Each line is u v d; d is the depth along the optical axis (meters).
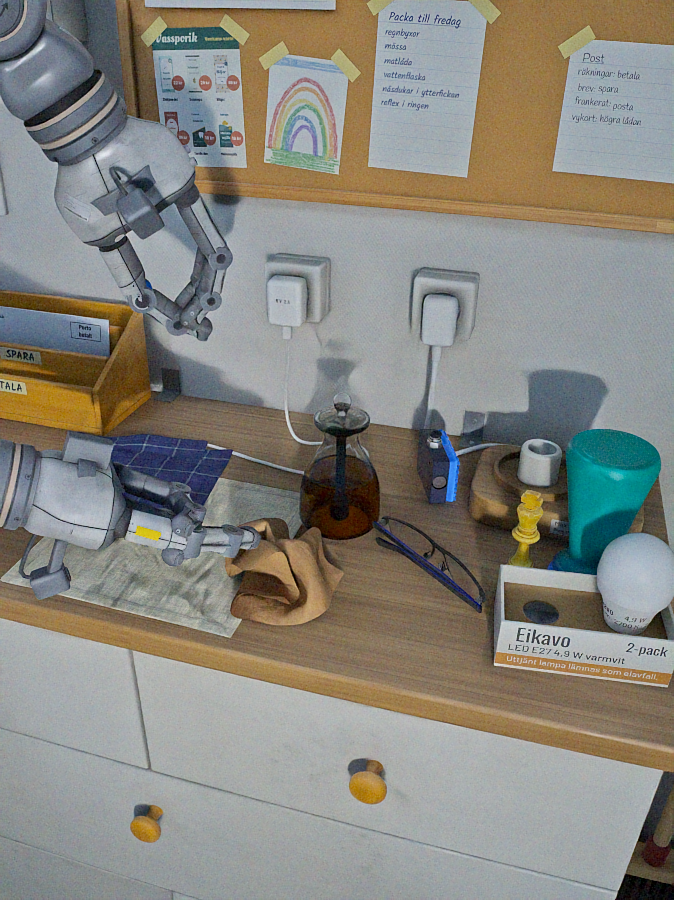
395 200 0.810
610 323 0.828
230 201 0.879
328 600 0.652
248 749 0.694
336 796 0.693
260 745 0.687
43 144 0.464
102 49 0.834
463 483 0.842
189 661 0.628
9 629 0.707
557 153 0.751
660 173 0.734
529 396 0.893
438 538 0.752
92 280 0.977
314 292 0.854
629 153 0.734
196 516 0.549
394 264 0.862
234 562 0.637
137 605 0.653
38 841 0.886
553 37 0.705
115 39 0.825
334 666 0.600
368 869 0.734
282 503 0.796
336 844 0.728
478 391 0.907
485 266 0.836
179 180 0.496
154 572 0.693
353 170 0.813
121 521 0.522
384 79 0.762
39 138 0.458
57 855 0.891
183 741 0.715
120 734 0.737
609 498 0.617
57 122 0.447
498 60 0.727
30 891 0.956
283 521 0.709
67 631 0.653
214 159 0.847
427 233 0.836
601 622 0.607
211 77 0.806
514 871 0.677
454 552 0.732
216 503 0.793
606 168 0.746
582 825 0.625
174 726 0.708
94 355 0.912
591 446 0.637
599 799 0.606
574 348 0.852
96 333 0.931
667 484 0.898
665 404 0.854
